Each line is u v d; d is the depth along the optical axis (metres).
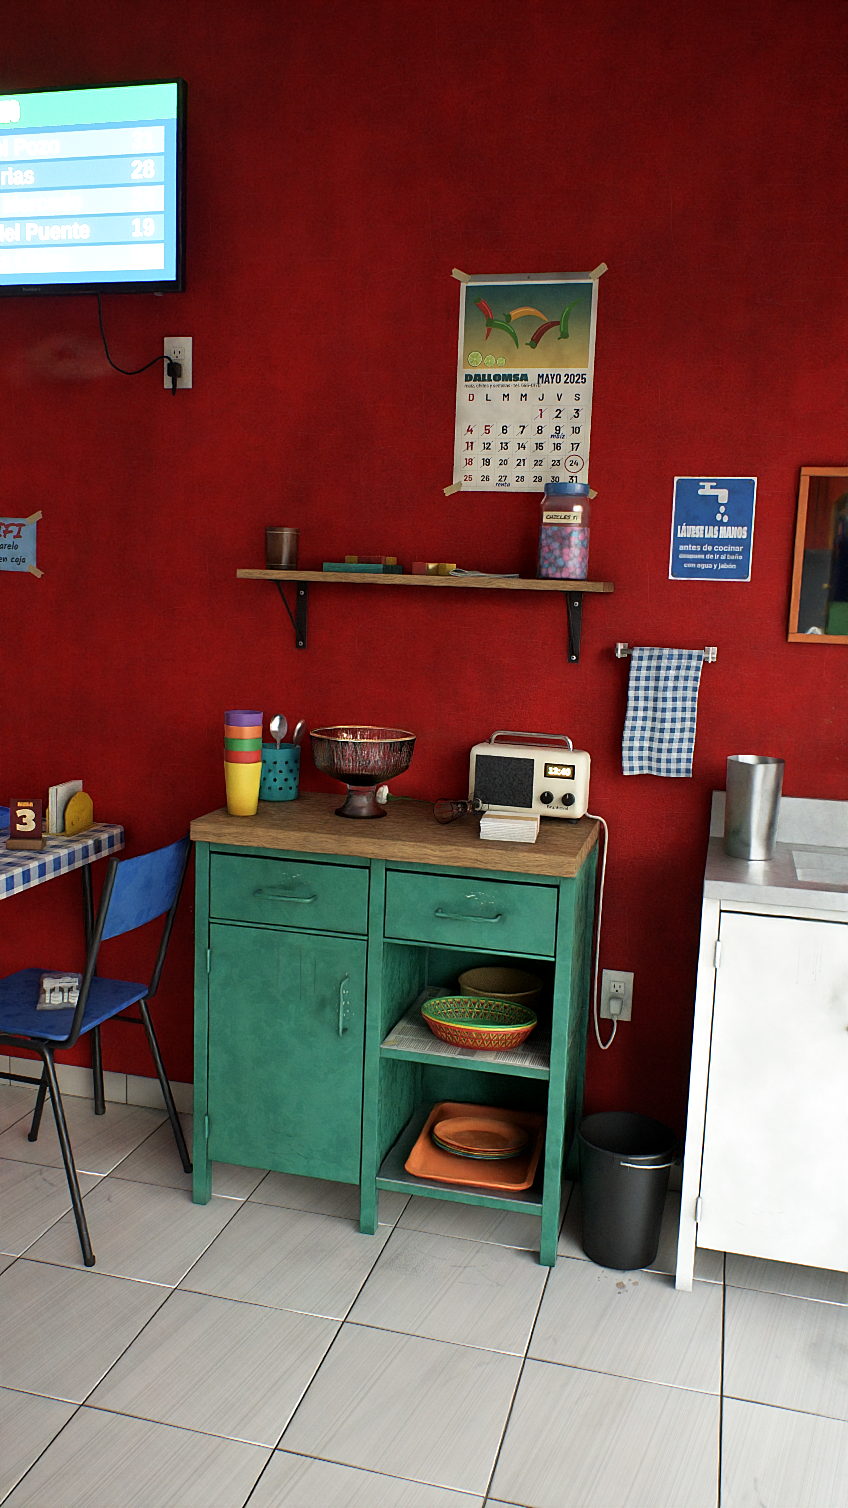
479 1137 2.634
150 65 2.710
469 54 2.532
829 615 2.490
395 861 2.391
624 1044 2.732
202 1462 1.860
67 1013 2.488
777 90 2.393
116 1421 1.943
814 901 2.170
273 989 2.495
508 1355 2.144
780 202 2.419
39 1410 1.962
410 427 2.669
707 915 2.249
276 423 2.746
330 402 2.708
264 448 2.761
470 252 2.586
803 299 2.432
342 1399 2.014
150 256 2.630
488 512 2.650
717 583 2.547
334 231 2.654
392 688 2.760
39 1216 2.542
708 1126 2.302
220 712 2.876
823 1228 2.270
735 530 2.522
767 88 2.397
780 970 2.227
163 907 2.539
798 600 2.496
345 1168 2.509
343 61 2.600
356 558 2.672
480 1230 2.550
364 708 2.783
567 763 2.556
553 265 2.546
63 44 2.755
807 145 2.392
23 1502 1.769
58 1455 1.864
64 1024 2.428
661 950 2.682
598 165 2.497
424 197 2.595
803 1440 1.956
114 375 2.831
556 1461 1.891
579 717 2.659
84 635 2.941
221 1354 2.118
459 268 2.596
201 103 2.692
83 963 3.065
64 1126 2.367
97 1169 2.748
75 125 2.634
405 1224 2.563
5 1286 2.294
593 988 2.733
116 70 2.731
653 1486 1.845
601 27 2.460
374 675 2.767
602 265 2.519
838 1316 2.294
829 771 2.540
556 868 2.283
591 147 2.496
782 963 2.224
